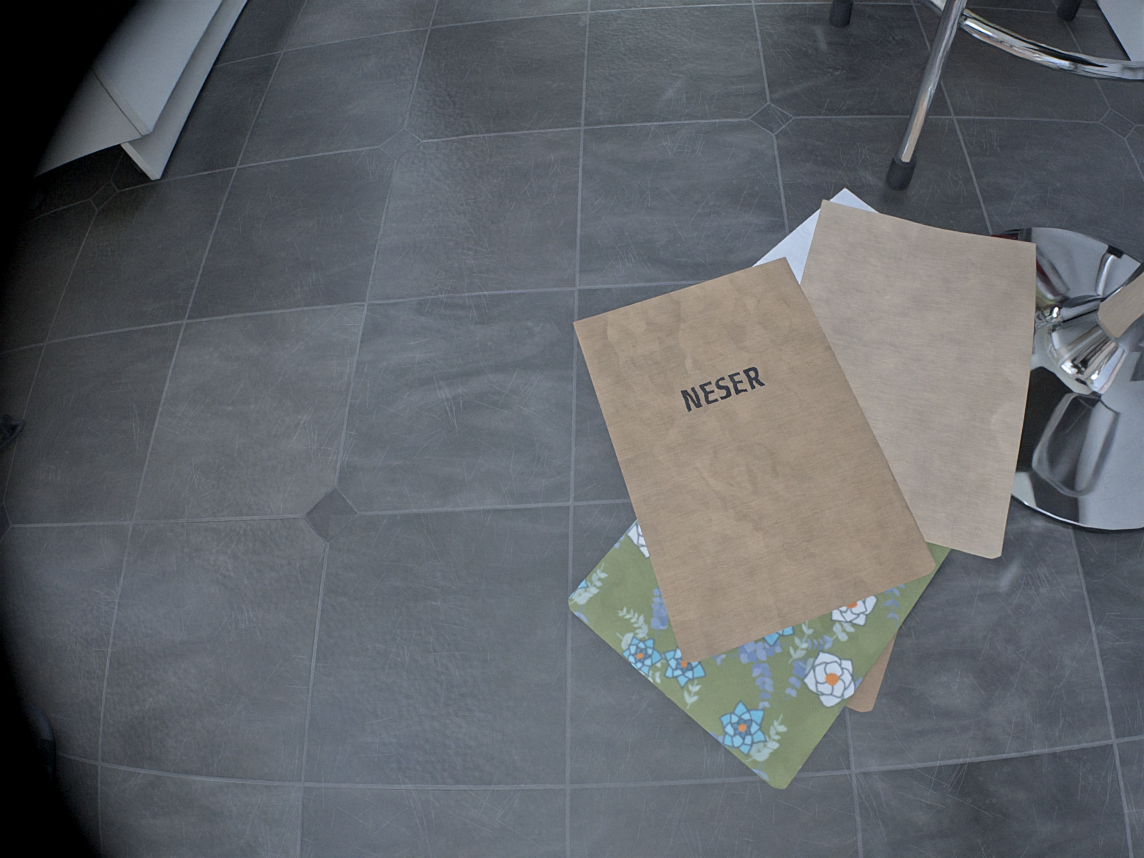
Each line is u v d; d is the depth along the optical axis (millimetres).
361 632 604
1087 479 630
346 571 626
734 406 681
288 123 863
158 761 556
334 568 627
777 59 885
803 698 577
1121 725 563
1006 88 865
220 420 689
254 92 895
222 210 806
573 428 679
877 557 622
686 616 603
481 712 578
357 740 568
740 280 741
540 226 778
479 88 873
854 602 607
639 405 685
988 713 571
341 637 602
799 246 760
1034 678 581
